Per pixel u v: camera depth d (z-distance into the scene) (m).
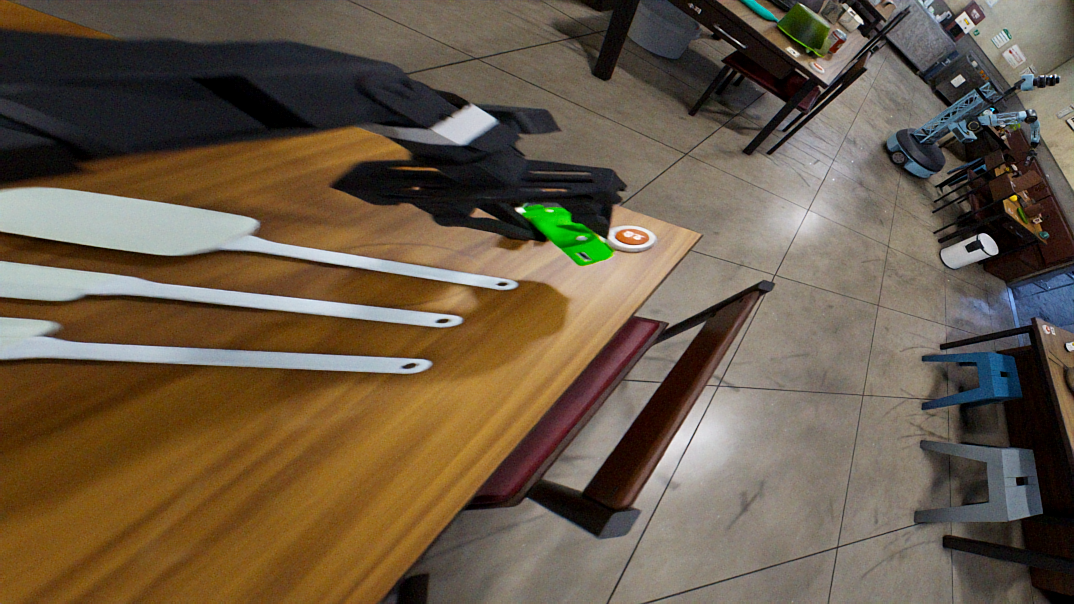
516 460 0.469
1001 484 1.212
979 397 1.492
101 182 0.265
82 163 0.129
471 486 0.312
